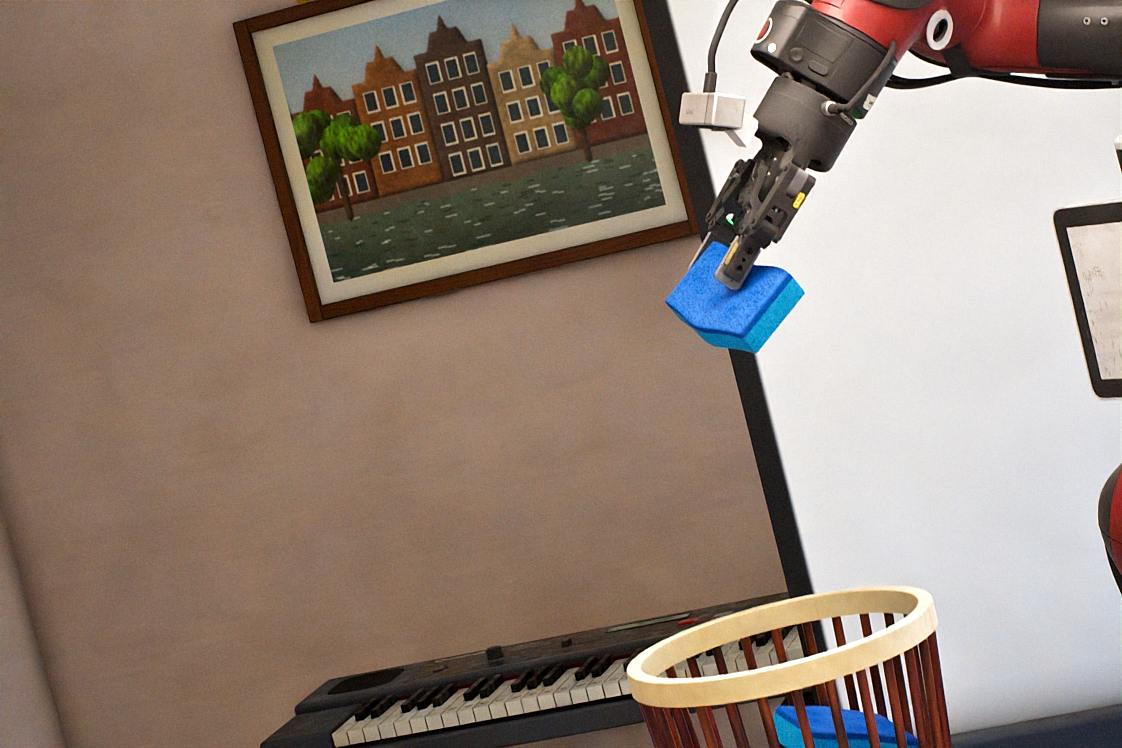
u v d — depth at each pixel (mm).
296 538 4547
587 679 4085
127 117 4504
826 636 3153
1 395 4639
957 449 3083
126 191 4525
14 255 4592
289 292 4483
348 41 4381
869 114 3048
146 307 4548
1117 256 2359
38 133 4547
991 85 3010
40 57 4525
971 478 3084
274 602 4575
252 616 4589
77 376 4598
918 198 3049
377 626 4537
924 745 2339
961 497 3090
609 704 4029
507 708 4072
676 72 3093
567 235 4344
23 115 4549
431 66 4354
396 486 4490
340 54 4388
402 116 4379
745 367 3127
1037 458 3062
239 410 4536
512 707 4070
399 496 4492
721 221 2400
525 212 4354
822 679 2282
